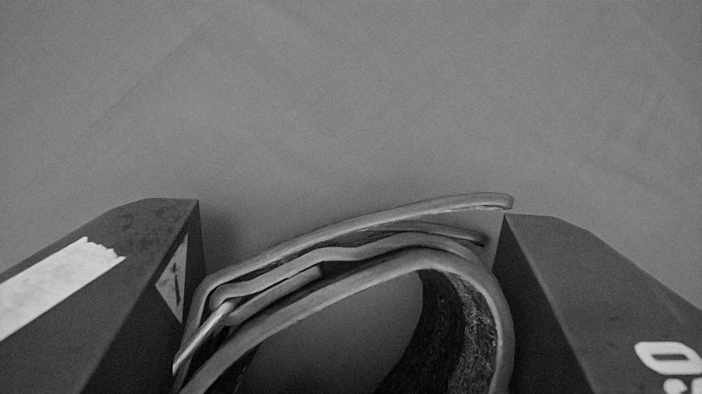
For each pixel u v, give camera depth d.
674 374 0.065
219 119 0.150
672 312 0.077
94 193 0.146
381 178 0.151
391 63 0.153
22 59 0.148
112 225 0.091
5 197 0.145
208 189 0.148
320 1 0.153
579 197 0.154
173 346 0.090
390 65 0.153
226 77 0.150
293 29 0.152
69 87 0.148
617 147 0.155
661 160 0.156
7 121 0.146
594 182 0.154
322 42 0.153
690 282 0.154
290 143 0.150
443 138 0.153
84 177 0.147
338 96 0.152
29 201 0.145
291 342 0.147
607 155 0.155
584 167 0.154
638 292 0.081
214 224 0.148
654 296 0.080
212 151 0.149
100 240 0.087
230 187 0.149
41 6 0.149
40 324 0.068
